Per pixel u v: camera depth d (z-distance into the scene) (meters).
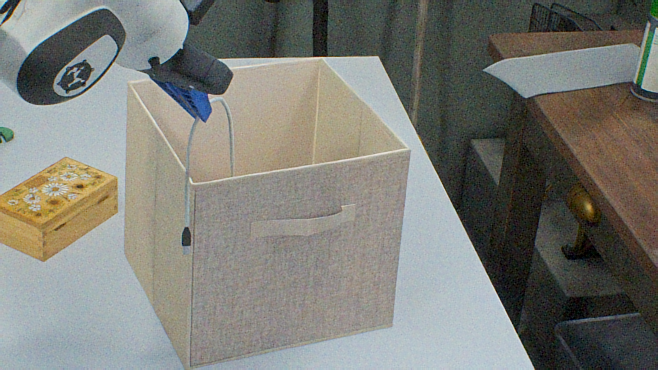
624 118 2.088
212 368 1.655
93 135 2.132
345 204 1.620
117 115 2.195
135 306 1.752
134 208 1.767
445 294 1.828
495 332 1.762
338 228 1.635
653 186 1.911
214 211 1.546
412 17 3.189
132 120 1.719
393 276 1.712
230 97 1.791
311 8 3.119
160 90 1.742
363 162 1.599
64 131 2.136
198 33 3.089
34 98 1.194
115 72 2.327
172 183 1.587
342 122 1.791
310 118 1.863
